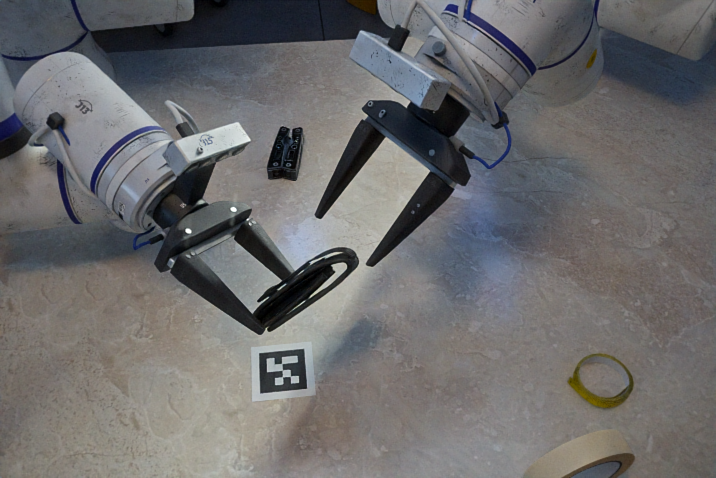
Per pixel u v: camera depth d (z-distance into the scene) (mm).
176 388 749
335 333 801
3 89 679
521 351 784
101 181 626
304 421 722
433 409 732
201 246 630
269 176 984
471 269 871
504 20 524
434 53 539
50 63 644
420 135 570
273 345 789
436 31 556
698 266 875
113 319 814
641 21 972
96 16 995
